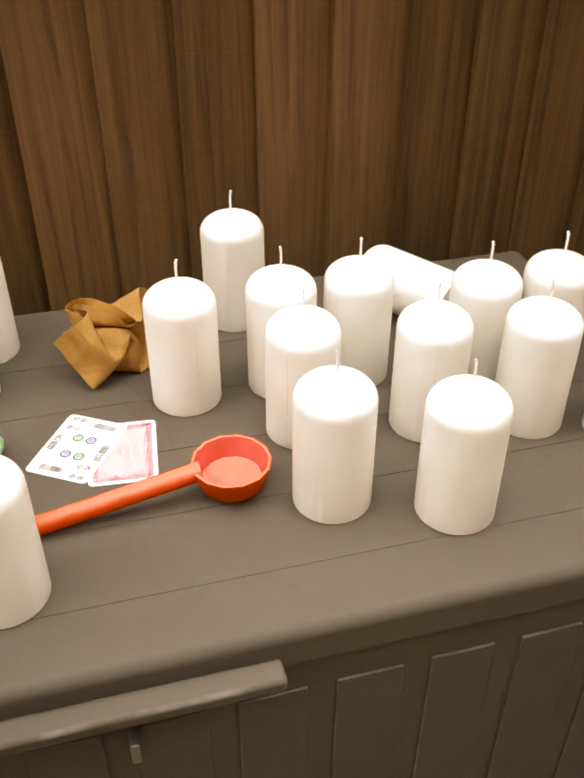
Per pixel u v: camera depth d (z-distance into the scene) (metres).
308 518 0.747
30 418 0.858
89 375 0.881
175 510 0.754
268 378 0.791
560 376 0.792
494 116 1.134
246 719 0.719
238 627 0.655
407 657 0.733
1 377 0.913
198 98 1.017
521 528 0.738
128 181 1.056
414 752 0.830
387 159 1.137
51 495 0.770
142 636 0.648
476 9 1.052
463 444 0.671
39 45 0.943
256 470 0.776
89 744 0.683
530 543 0.724
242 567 0.703
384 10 1.020
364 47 1.036
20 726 0.616
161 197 1.084
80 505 0.724
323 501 0.725
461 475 0.690
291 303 0.813
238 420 0.856
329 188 1.129
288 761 0.774
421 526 0.740
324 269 1.214
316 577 0.694
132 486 0.734
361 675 0.726
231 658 0.648
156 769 0.727
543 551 0.717
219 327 0.985
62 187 1.041
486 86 1.103
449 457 0.684
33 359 0.940
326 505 0.727
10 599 0.636
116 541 0.725
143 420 0.856
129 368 0.910
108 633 0.650
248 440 0.781
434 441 0.687
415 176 1.153
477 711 0.810
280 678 0.648
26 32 0.930
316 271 1.210
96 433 0.837
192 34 0.973
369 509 0.756
